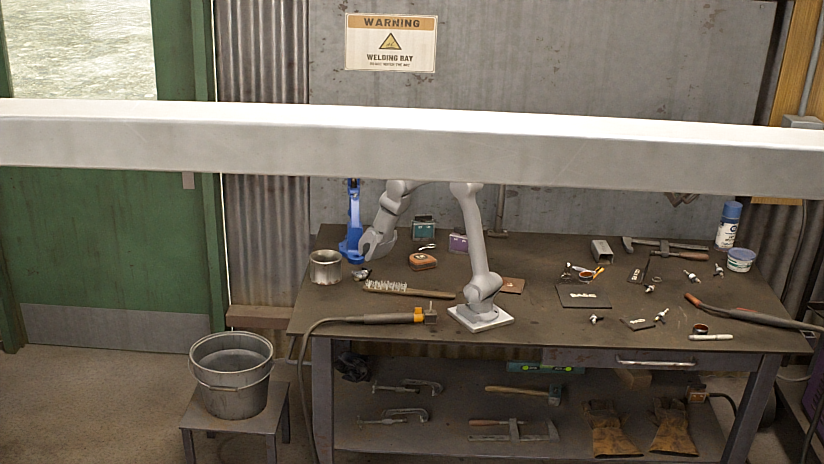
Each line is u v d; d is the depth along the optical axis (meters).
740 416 2.684
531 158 0.529
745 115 3.005
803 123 2.905
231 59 3.146
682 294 2.769
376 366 3.358
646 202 3.200
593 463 3.185
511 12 2.877
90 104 0.558
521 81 2.997
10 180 3.404
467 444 2.925
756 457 3.209
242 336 3.018
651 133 0.527
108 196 3.416
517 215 3.257
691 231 3.249
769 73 3.049
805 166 0.520
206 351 2.988
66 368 3.673
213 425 2.896
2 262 3.581
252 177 3.375
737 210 2.990
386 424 3.009
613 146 0.522
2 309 3.633
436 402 3.148
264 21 3.055
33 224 3.501
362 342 3.728
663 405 3.115
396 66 2.995
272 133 0.530
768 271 3.448
